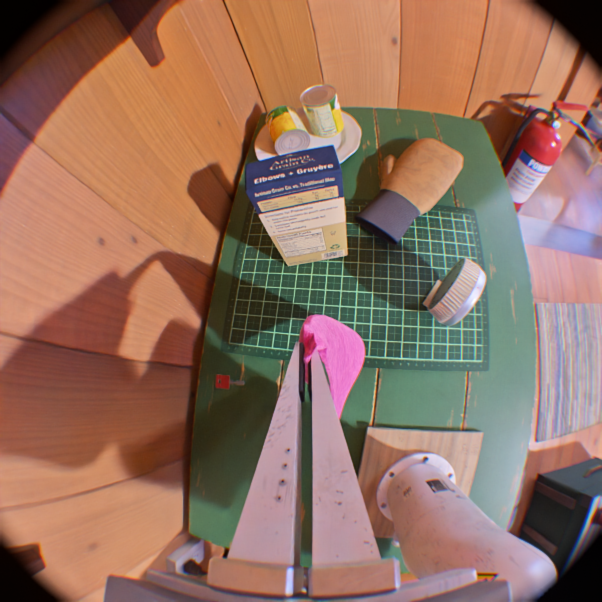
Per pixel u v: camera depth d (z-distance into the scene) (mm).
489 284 391
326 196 293
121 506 249
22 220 148
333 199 300
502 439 317
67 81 141
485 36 299
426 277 415
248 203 527
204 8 291
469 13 258
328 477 79
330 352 181
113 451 262
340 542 58
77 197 209
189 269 445
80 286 231
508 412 327
